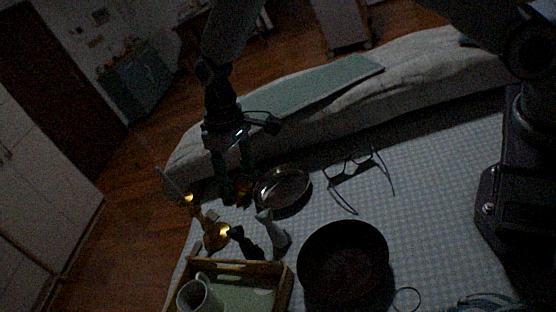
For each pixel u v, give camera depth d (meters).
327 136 0.816
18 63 2.500
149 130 3.406
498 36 0.251
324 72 0.914
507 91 0.388
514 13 0.227
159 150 2.820
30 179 1.901
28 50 2.621
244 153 0.571
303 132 0.807
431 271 0.466
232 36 0.375
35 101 2.630
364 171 0.722
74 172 2.269
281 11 4.857
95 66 3.461
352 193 0.691
